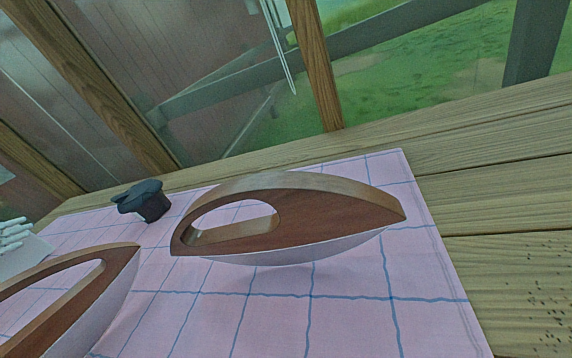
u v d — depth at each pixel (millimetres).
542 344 145
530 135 281
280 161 475
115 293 288
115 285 287
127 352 252
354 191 172
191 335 239
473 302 174
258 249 226
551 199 212
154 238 421
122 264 283
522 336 151
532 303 162
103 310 279
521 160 261
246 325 226
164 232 424
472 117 352
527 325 154
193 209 202
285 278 251
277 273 260
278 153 509
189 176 602
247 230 222
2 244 447
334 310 206
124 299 296
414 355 163
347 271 231
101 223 573
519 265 182
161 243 399
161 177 681
